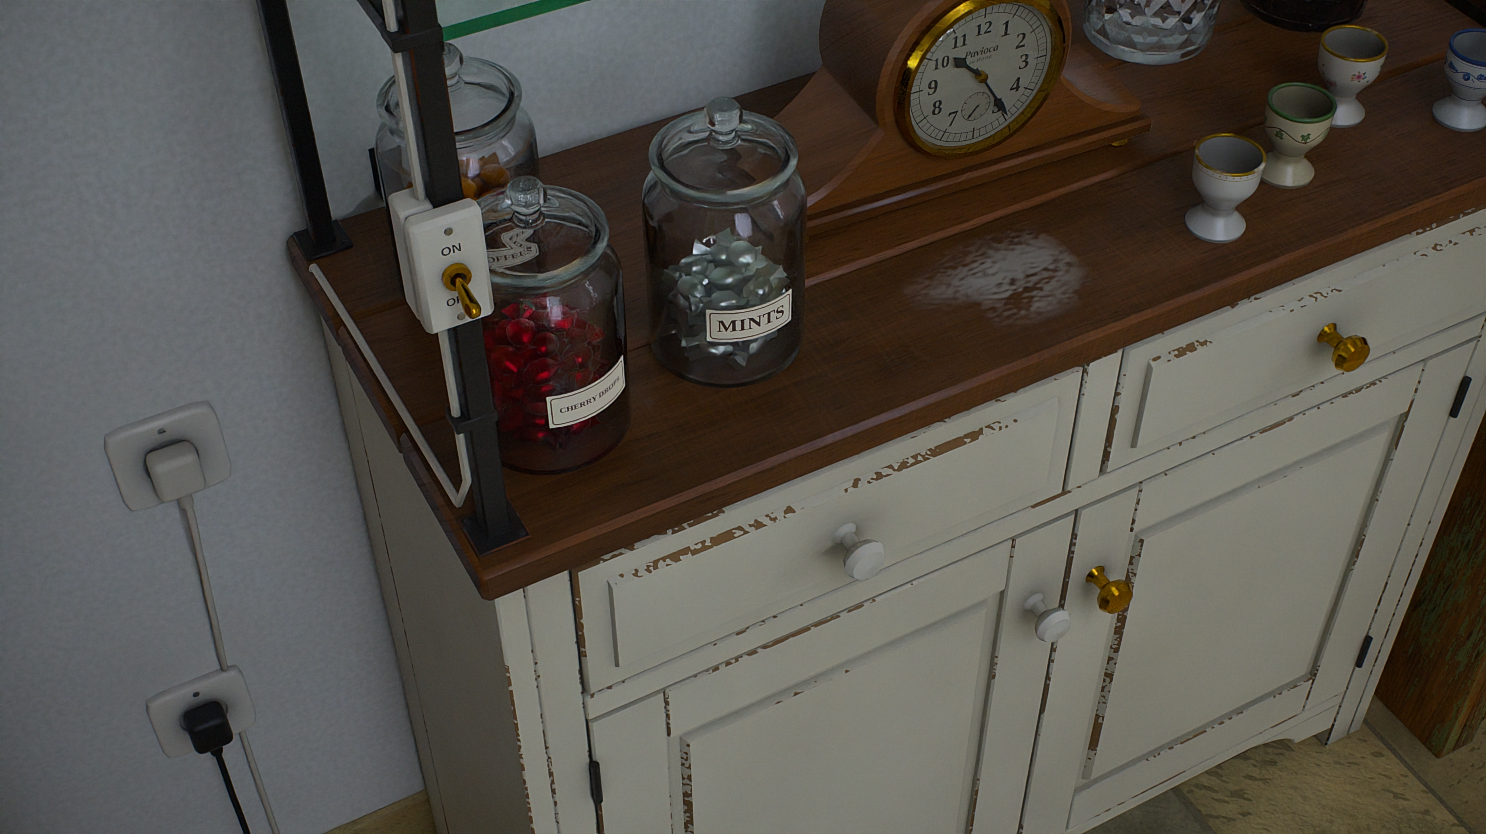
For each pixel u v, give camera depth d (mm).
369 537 1554
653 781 1331
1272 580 1626
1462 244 1405
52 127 1173
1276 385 1402
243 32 1197
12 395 1287
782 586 1245
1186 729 1738
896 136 1257
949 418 1230
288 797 1722
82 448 1346
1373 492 1627
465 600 1212
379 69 1265
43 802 1563
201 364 1351
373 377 1187
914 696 1442
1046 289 1250
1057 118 1318
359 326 1223
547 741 1236
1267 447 1467
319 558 1540
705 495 1121
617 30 1345
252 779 1679
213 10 1176
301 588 1552
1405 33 1479
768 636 1287
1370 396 1498
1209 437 1414
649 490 1115
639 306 1238
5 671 1447
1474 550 1767
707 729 1329
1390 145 1370
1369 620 1786
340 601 1586
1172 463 1411
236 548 1486
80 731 1530
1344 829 1872
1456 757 1936
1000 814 1654
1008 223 1303
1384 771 1923
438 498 1113
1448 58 1359
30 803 1555
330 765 1722
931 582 1346
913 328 1222
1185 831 1870
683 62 1394
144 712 1554
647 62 1377
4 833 1563
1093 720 1642
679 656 1252
